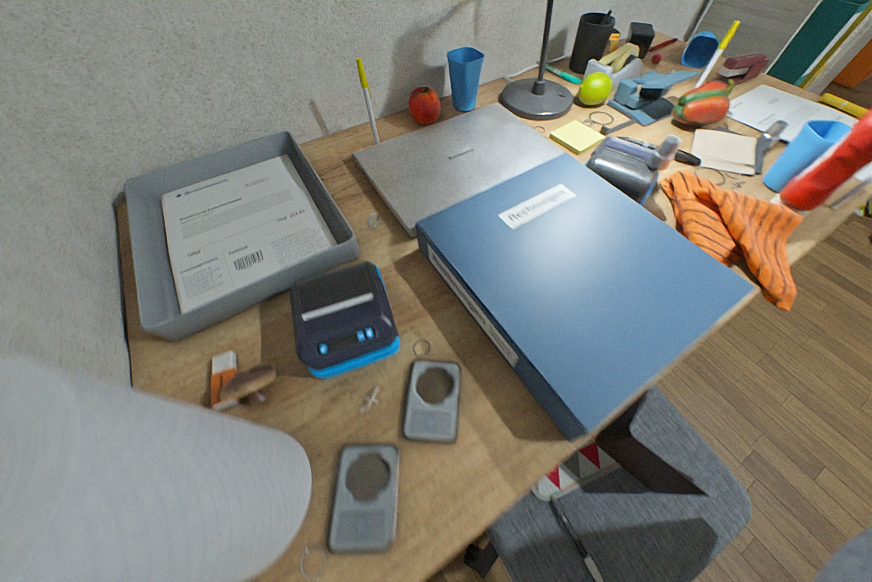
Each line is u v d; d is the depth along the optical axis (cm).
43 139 42.9
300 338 32.9
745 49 97.2
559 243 40.4
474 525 28.9
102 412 13.6
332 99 59.5
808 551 84.6
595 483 53.5
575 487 52.8
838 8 94.8
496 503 29.9
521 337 33.2
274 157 57.8
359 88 60.8
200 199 51.3
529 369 32.3
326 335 33.2
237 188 52.8
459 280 37.9
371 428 33.4
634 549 48.7
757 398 106.4
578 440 32.8
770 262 44.2
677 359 37.7
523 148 56.8
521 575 47.3
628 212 43.4
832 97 68.5
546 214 43.2
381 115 67.1
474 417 34.0
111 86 42.9
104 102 43.6
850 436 100.1
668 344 32.8
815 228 49.4
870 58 208.9
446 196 49.8
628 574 47.2
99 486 12.3
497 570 82.4
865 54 209.8
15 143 39.0
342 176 56.0
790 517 88.6
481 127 60.5
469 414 34.2
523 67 78.6
